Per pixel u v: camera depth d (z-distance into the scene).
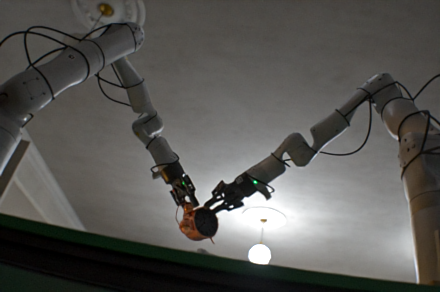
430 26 2.363
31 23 2.914
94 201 5.532
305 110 3.249
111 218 5.951
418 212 0.624
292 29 2.605
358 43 2.596
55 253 0.527
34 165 4.725
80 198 5.538
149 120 1.229
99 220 6.118
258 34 2.691
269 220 4.979
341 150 3.609
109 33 1.065
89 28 2.861
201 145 3.923
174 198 1.252
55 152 4.552
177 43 2.880
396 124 0.855
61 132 4.163
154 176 1.253
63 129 4.106
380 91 1.044
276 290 0.500
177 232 5.940
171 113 3.582
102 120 3.851
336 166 3.833
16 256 0.512
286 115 3.342
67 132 4.142
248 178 1.115
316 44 2.672
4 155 0.683
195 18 2.665
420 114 0.819
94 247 0.522
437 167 0.678
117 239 0.526
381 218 4.559
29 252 0.527
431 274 0.548
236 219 5.205
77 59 0.868
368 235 4.992
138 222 5.883
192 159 4.164
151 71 3.171
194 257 0.515
